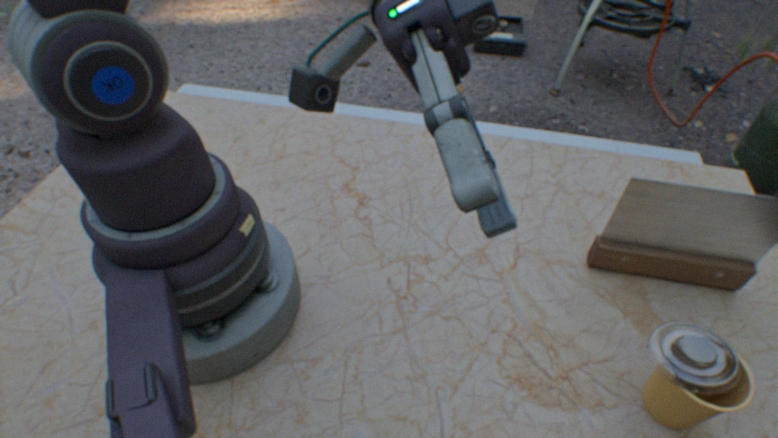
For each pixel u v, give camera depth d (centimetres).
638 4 217.5
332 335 41.8
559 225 51.4
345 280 46.1
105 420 36.4
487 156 22.8
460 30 22.2
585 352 40.7
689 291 45.2
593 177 57.1
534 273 46.8
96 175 26.1
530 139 62.9
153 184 27.7
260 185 55.8
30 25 21.8
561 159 59.5
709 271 43.6
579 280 46.2
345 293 45.0
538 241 49.7
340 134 63.0
